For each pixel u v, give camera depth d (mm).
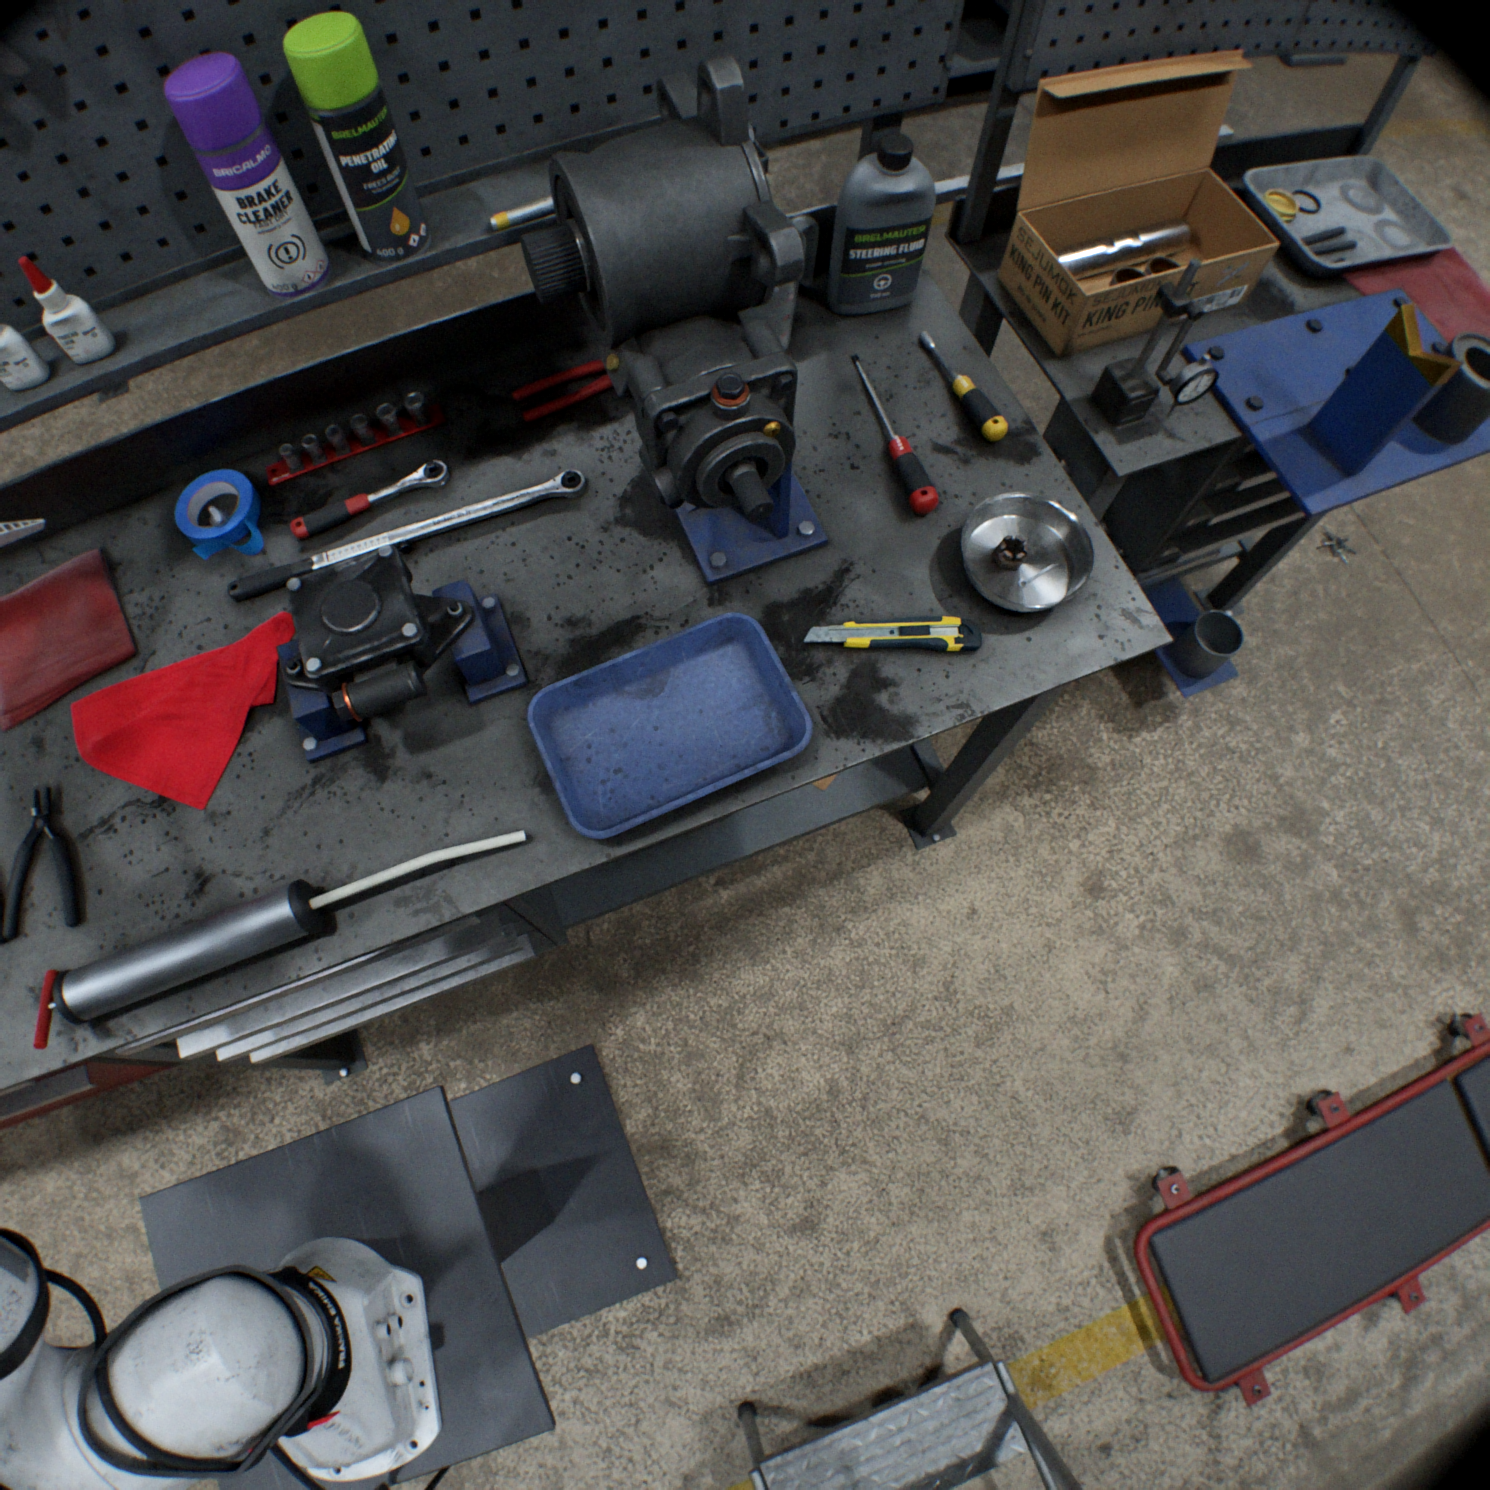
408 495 1062
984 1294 1543
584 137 844
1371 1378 1455
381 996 1161
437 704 968
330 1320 686
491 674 953
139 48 608
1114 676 1950
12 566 1045
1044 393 2220
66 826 927
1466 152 2649
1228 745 1891
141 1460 442
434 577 1022
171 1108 1670
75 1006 816
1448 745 1882
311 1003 1070
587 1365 1515
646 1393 1498
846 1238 1582
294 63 618
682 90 723
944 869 1810
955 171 2517
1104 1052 1683
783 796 1669
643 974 1749
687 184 659
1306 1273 1440
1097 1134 1632
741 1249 1579
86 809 934
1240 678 1944
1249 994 1712
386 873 870
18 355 732
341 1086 1684
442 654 899
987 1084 1668
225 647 996
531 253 696
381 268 805
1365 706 1917
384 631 824
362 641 820
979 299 1258
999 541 1013
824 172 2517
